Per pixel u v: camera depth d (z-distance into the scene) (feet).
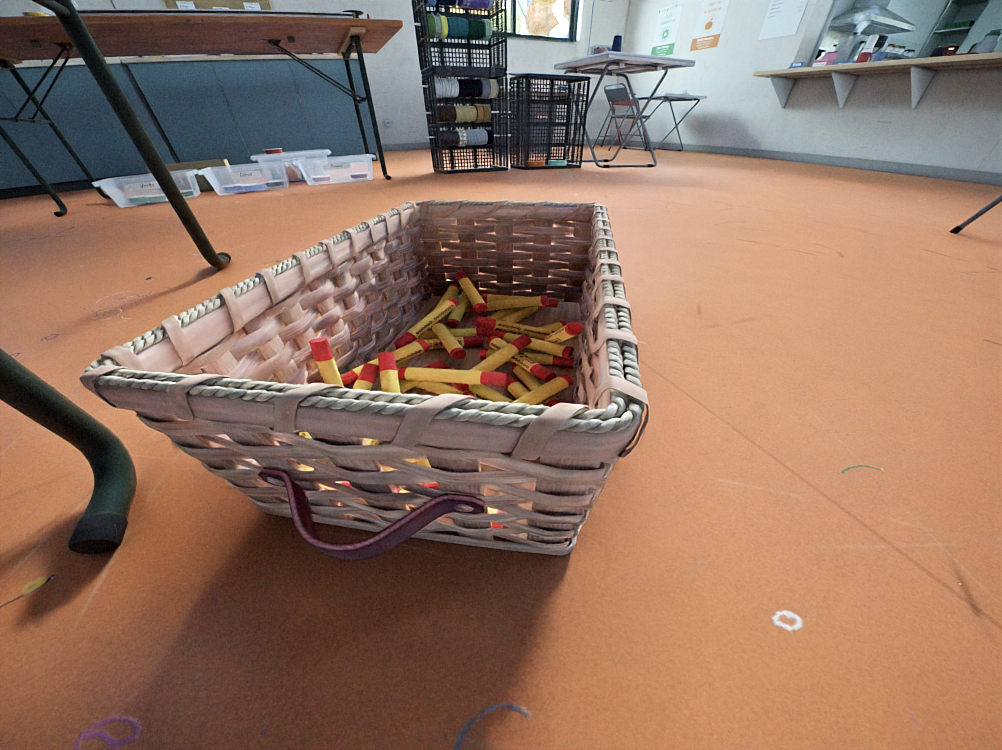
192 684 0.550
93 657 0.574
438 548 0.772
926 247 2.755
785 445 0.996
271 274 0.760
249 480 0.688
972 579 0.666
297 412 0.424
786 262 2.312
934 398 1.152
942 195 5.696
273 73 7.915
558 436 0.389
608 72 7.286
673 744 0.490
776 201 4.353
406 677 0.570
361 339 1.195
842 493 0.857
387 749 0.489
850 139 10.078
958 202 5.067
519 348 1.158
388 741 0.498
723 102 12.839
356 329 1.154
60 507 0.832
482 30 5.202
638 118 7.527
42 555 0.728
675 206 3.838
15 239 3.558
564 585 0.703
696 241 2.674
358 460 0.533
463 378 1.019
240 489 0.712
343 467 0.562
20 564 0.709
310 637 0.619
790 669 0.563
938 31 13.039
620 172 6.704
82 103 7.066
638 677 0.566
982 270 2.300
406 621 0.647
